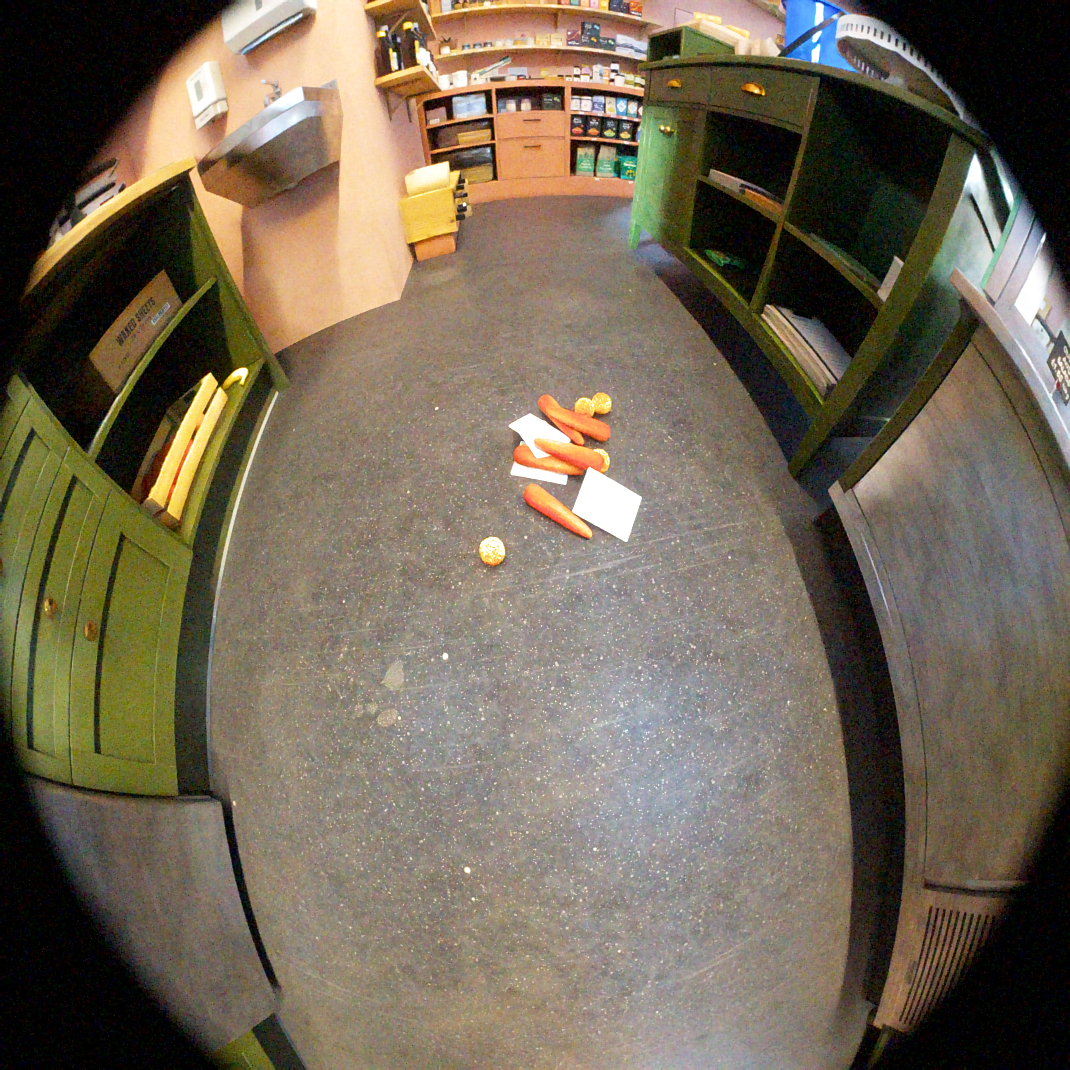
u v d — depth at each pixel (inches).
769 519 25.57
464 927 13.42
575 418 26.88
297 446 30.33
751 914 12.31
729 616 22.23
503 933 13.35
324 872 13.97
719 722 19.15
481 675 21.02
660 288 42.84
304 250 29.62
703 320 39.10
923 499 11.96
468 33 28.17
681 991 9.89
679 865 15.14
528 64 42.10
